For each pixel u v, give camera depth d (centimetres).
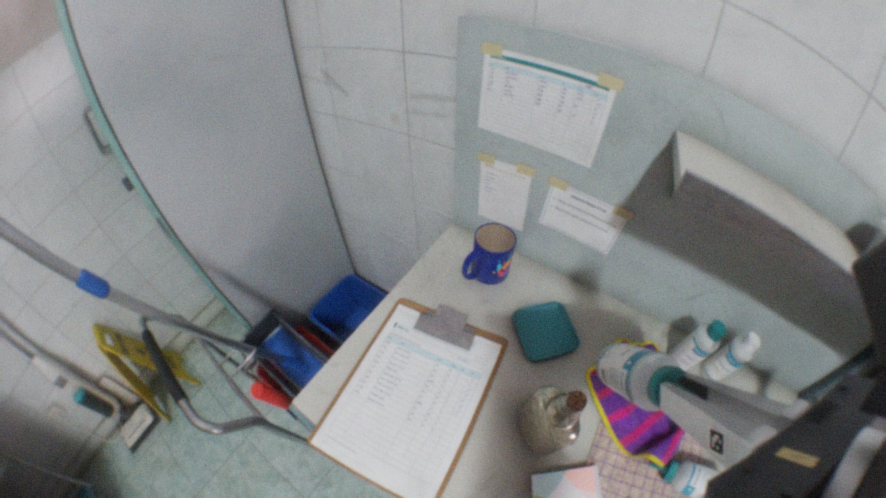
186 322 47.3
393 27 49.4
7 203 37.2
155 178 49.7
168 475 89.4
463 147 58.5
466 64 46.1
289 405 48.2
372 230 103.8
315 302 119.5
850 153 17.8
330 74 66.1
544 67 39.7
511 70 42.8
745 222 22.7
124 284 95.9
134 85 36.8
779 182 27.6
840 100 15.7
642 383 22.5
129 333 102.7
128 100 37.1
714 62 26.3
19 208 42.8
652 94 33.3
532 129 47.9
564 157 47.9
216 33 46.5
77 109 54.1
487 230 62.4
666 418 40.2
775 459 6.8
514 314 57.5
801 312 33.3
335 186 98.9
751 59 22.6
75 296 73.4
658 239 46.5
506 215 63.8
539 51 38.5
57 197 57.8
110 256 86.6
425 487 38.3
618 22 30.8
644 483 36.0
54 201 56.9
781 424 9.4
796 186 25.8
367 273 130.6
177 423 107.8
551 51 37.5
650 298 55.0
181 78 45.2
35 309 54.8
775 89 22.5
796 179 25.4
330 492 98.9
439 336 55.1
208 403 117.7
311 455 108.5
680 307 51.5
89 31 22.8
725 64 25.5
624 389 24.7
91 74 27.6
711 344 40.4
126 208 88.1
